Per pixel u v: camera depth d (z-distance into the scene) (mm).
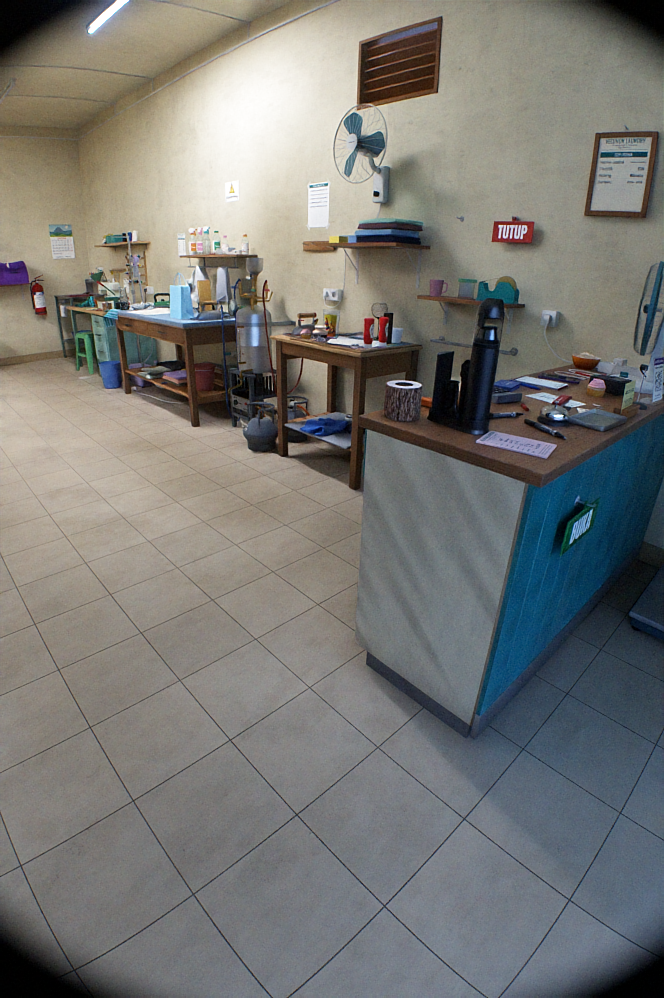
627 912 935
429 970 857
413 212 2674
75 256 6285
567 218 2105
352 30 2552
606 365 2074
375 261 2967
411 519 1294
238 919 940
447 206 2515
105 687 1507
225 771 1271
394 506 1326
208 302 3678
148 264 5144
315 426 3106
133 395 4766
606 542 1683
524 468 1016
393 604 1445
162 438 3645
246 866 1047
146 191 4769
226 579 2065
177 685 1535
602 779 1261
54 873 981
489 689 1284
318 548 2314
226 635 1757
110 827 1102
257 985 822
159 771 1256
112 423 3943
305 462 3304
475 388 1170
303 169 3164
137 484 2894
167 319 3692
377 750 1352
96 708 1429
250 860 1060
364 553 1477
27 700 1430
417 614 1381
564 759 1325
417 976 847
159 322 3780
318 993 814
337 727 1419
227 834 1114
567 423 1307
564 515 1222
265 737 1377
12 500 2646
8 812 1099
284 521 2544
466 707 1341
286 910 964
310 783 1252
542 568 1241
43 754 1266
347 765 1305
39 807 1125
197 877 1015
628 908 943
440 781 1266
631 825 1133
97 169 5509
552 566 1299
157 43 3360
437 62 2273
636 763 1302
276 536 2402
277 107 3159
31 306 6127
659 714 1461
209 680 1562
